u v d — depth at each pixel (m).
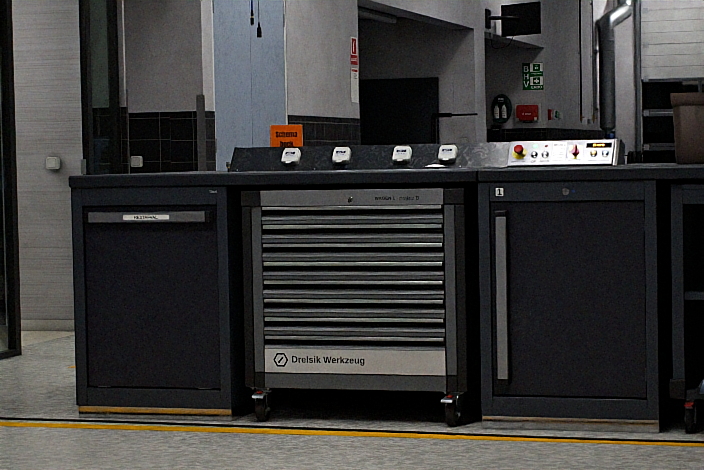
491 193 6.870
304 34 14.456
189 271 7.266
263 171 7.708
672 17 29.289
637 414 6.747
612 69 27.803
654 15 29.372
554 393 6.847
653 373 6.720
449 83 20.229
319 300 7.104
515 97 24.137
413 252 6.990
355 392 7.743
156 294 7.313
